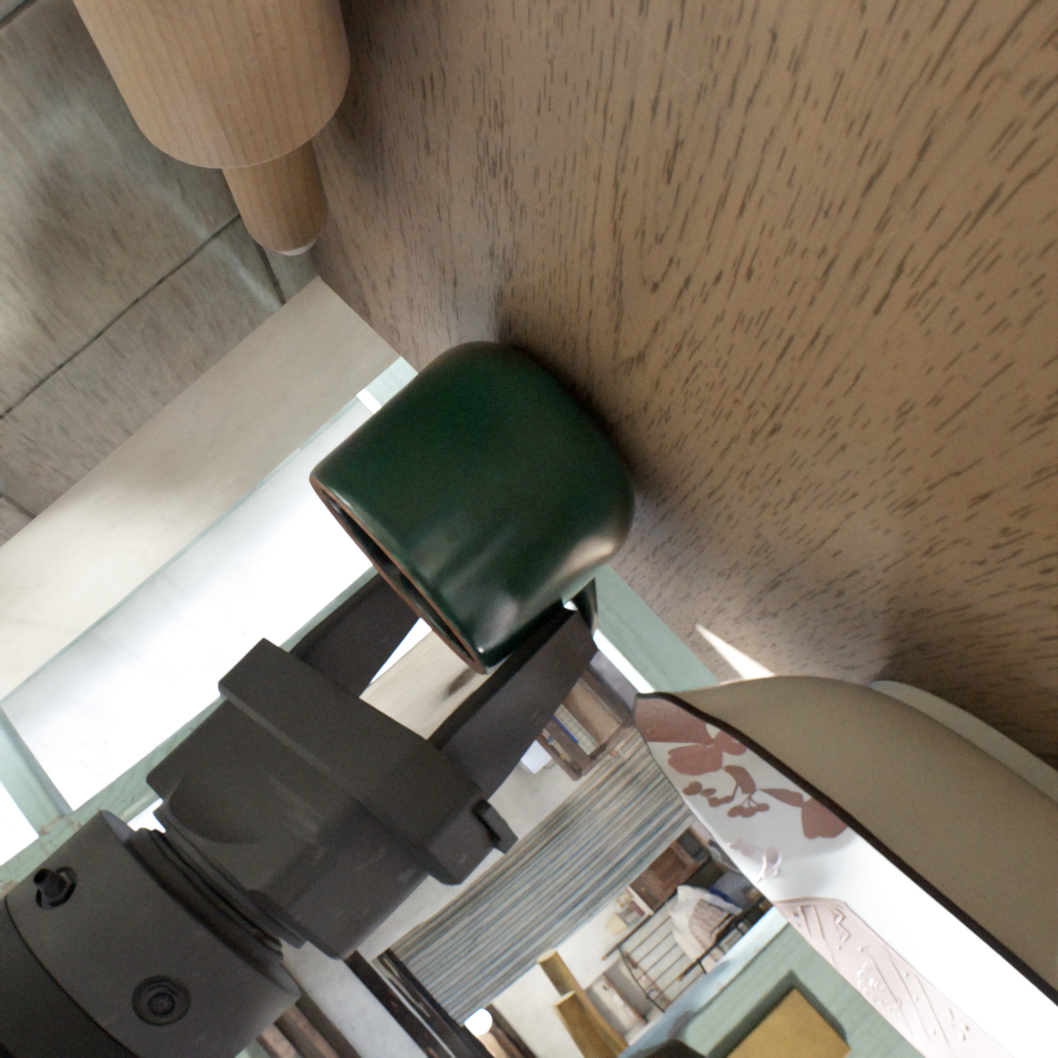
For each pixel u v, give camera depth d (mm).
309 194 282
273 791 273
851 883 253
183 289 407
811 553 212
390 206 313
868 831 145
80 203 332
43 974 236
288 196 276
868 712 180
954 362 126
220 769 293
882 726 174
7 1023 228
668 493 274
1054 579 134
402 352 435
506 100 201
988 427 127
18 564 501
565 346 269
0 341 354
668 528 293
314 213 291
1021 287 105
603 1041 436
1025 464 124
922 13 93
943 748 167
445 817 243
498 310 296
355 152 304
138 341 411
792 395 177
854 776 159
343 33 226
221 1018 236
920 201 113
